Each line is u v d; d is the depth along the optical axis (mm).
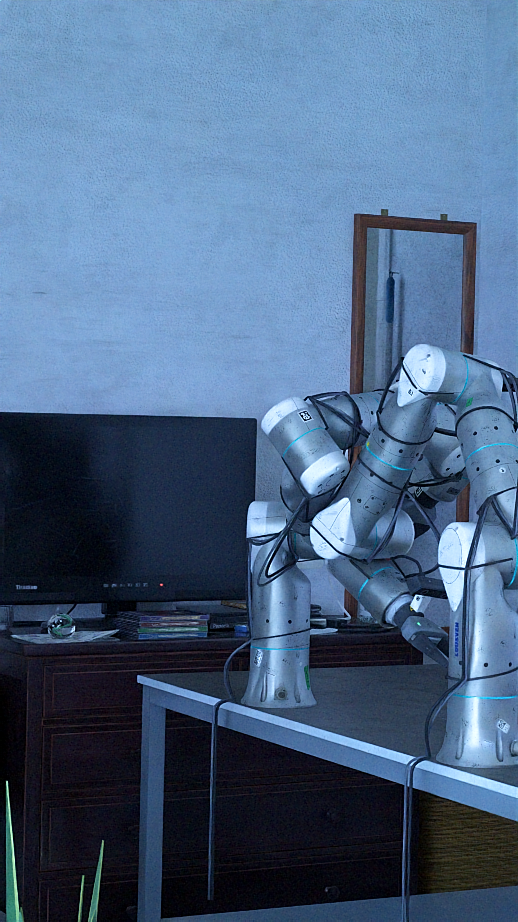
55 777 5037
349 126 5933
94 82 5558
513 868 5811
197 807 5221
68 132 5527
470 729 3727
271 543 4421
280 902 5342
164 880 5183
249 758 5287
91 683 5075
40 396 5510
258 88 5792
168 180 5669
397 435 4009
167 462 5414
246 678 4898
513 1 6028
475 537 3695
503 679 3729
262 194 5807
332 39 5899
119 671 5110
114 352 5607
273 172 5821
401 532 4192
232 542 5510
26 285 5482
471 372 3965
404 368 3975
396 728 4160
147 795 4883
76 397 5558
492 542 3723
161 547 5412
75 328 5552
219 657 5247
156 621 5157
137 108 5620
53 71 5502
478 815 5736
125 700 5119
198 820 5224
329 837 5405
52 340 5521
